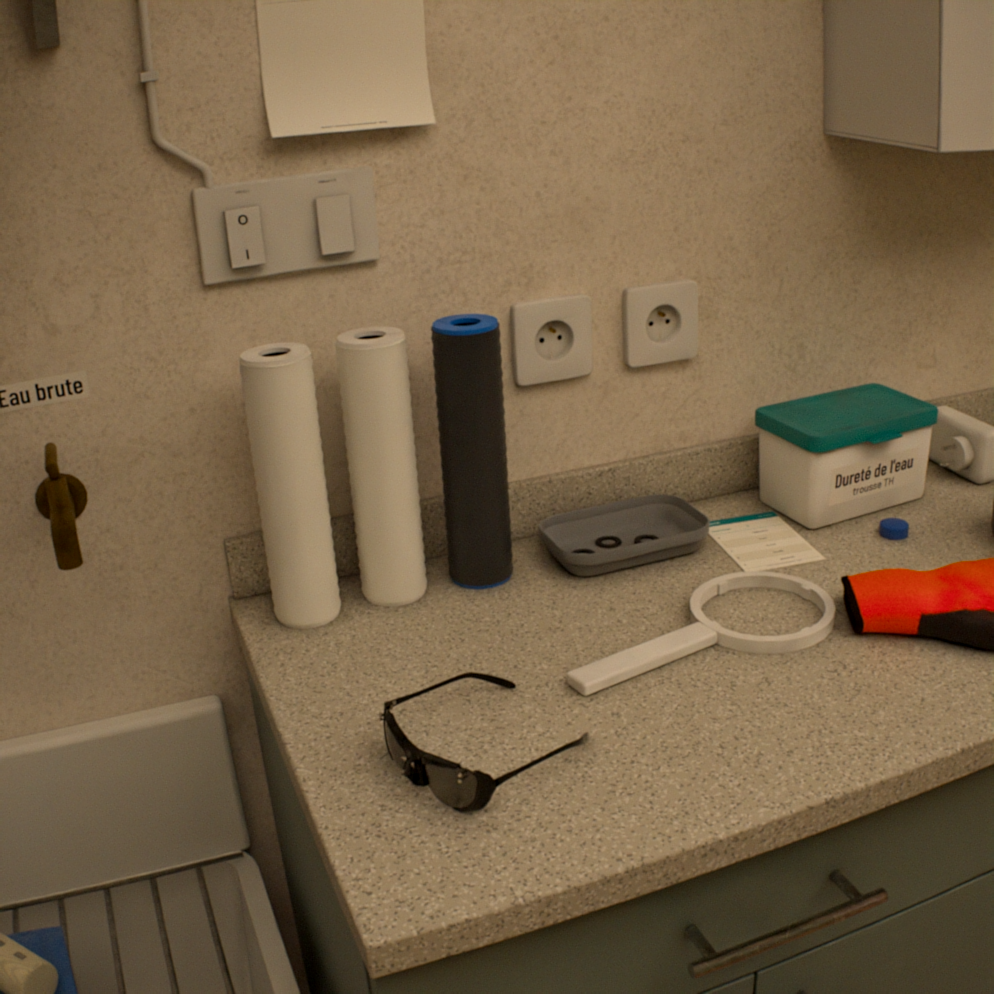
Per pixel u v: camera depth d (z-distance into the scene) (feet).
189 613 3.574
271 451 3.158
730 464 4.063
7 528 3.264
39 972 3.053
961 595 3.079
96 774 3.543
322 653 3.242
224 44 3.005
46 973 3.079
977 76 3.202
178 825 3.718
